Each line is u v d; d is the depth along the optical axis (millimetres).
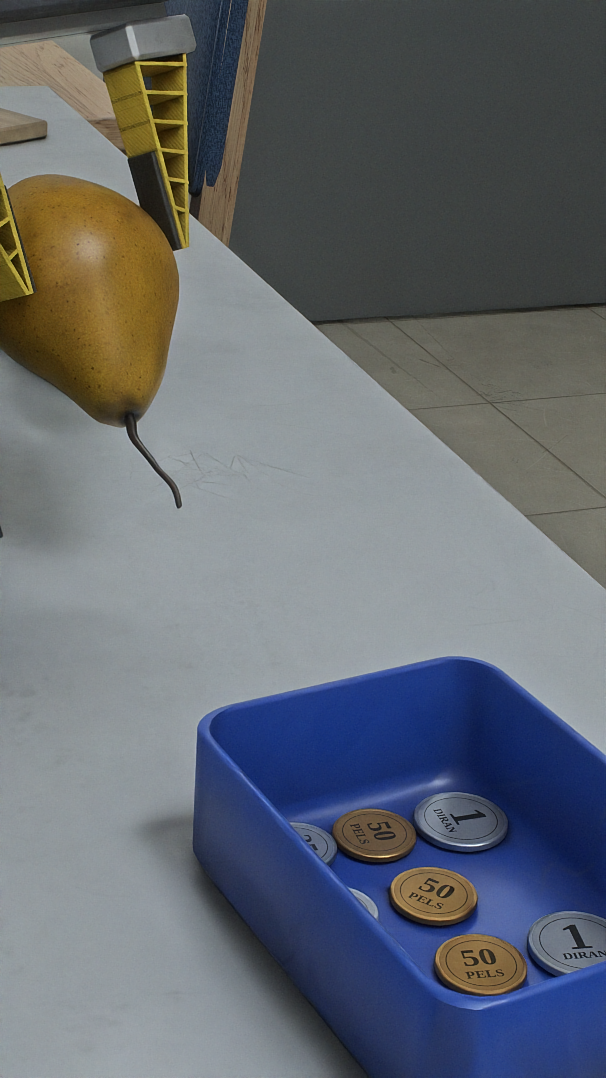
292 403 728
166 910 428
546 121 3148
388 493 654
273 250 3066
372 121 3030
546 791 448
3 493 633
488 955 411
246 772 446
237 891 419
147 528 615
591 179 3230
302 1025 394
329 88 2977
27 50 1496
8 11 514
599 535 2447
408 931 421
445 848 450
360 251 3126
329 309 3152
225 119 1695
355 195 3077
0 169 1029
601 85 3156
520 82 3098
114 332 536
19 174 1022
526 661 548
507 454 2684
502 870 445
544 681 538
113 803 466
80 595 568
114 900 430
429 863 446
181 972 408
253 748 444
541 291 3293
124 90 575
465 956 410
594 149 3206
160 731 499
